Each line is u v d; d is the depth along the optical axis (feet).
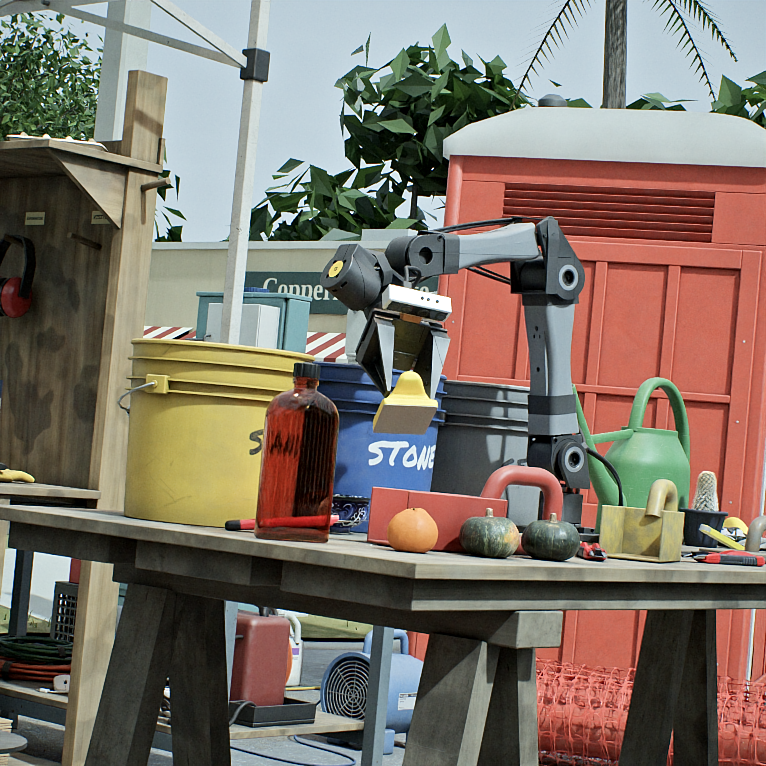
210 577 7.491
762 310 21.697
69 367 14.465
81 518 7.862
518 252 8.871
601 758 19.216
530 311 9.101
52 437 14.521
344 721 15.657
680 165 22.077
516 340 22.514
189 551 7.579
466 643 7.416
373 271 8.407
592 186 22.345
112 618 13.937
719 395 21.736
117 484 13.917
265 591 8.170
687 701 12.266
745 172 21.853
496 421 9.503
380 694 15.640
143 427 8.128
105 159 13.646
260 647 15.286
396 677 19.259
